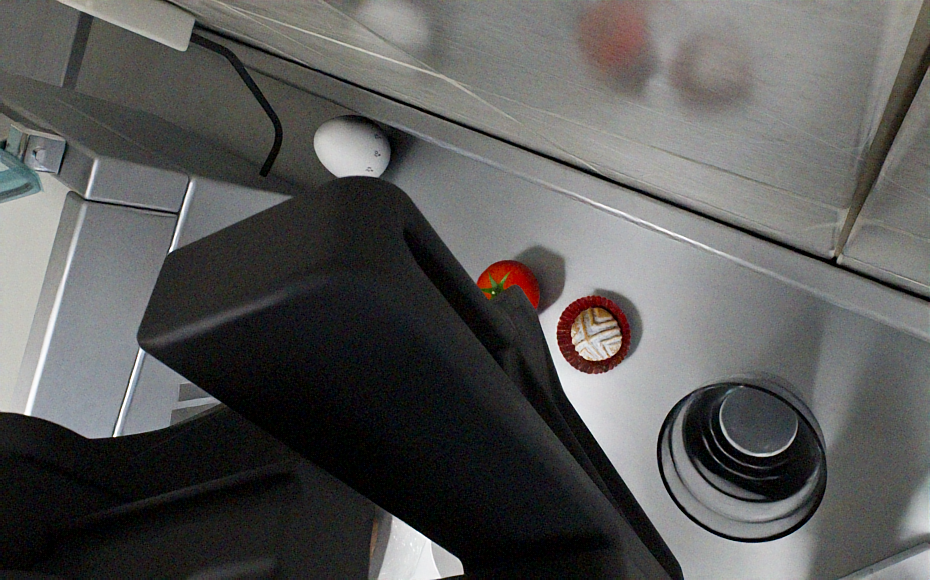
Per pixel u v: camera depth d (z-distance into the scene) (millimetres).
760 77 94
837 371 449
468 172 604
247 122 758
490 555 76
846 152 117
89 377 512
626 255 526
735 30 80
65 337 481
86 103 663
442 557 541
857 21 65
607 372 531
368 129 604
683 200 377
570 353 542
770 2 68
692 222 414
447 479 60
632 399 520
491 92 238
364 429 52
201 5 390
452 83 260
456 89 276
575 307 540
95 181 450
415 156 635
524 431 54
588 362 537
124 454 96
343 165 598
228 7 331
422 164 630
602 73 133
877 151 120
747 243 398
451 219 612
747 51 86
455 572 541
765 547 469
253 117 753
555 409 113
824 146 119
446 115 487
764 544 469
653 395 512
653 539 113
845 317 447
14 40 1040
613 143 241
